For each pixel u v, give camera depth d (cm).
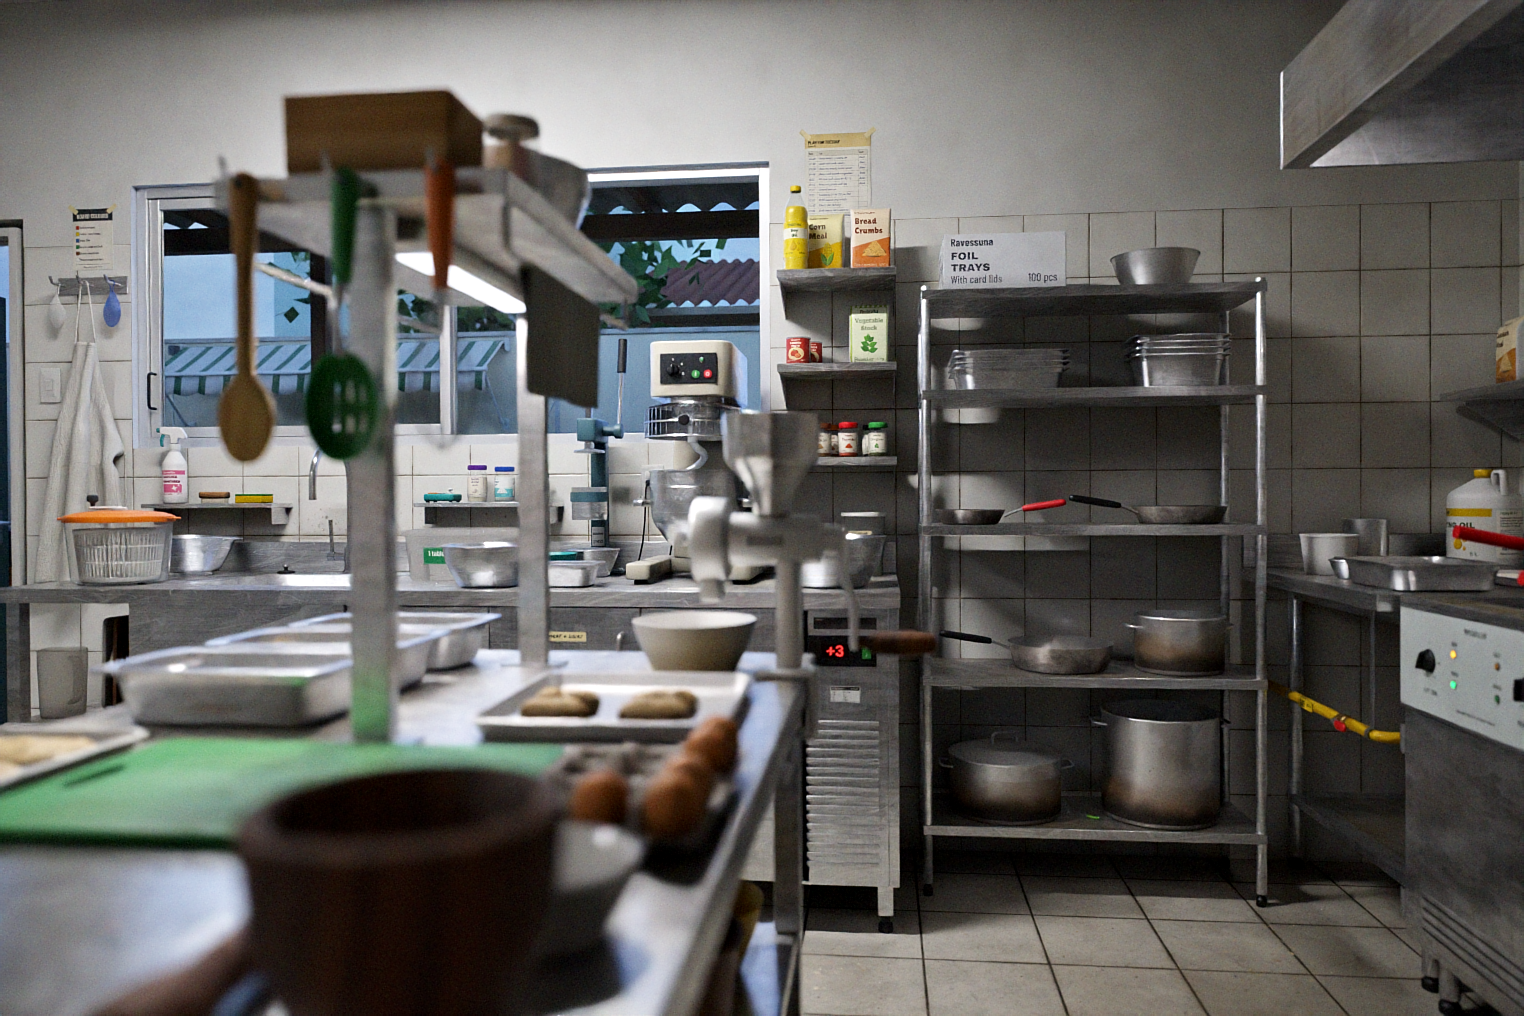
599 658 160.4
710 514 141.2
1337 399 322.2
